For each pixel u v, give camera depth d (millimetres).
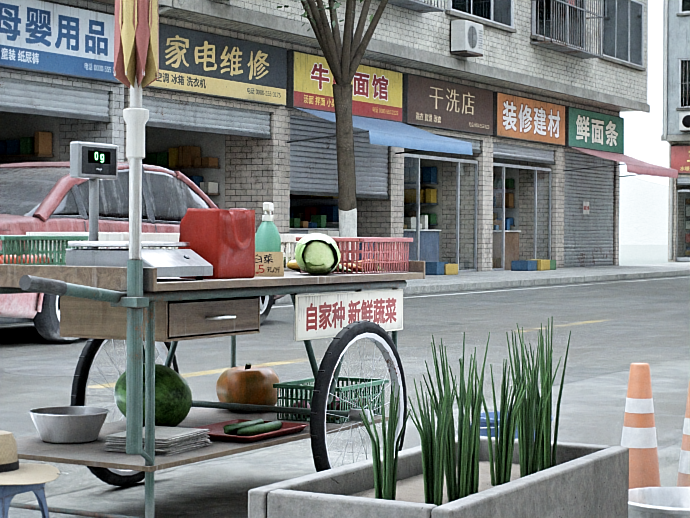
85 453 4420
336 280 4920
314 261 4918
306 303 4873
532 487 2900
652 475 5030
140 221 4059
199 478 5595
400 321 5433
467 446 2944
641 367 5051
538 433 3270
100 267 4159
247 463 5968
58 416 4574
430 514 2619
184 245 4422
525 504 2872
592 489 3180
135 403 4055
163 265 4199
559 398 3352
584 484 3139
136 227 4052
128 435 4060
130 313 4052
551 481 2982
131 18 4006
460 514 2625
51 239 4533
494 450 3492
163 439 4381
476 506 2681
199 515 4863
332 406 5457
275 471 5774
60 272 4224
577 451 3398
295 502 2739
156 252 4265
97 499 5136
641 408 5039
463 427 2924
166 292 4241
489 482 3199
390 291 5364
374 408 5000
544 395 3337
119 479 5346
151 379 4192
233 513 4902
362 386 5287
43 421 4602
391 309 5373
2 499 3912
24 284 3757
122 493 5259
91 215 4413
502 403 3166
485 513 2715
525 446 3239
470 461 2964
